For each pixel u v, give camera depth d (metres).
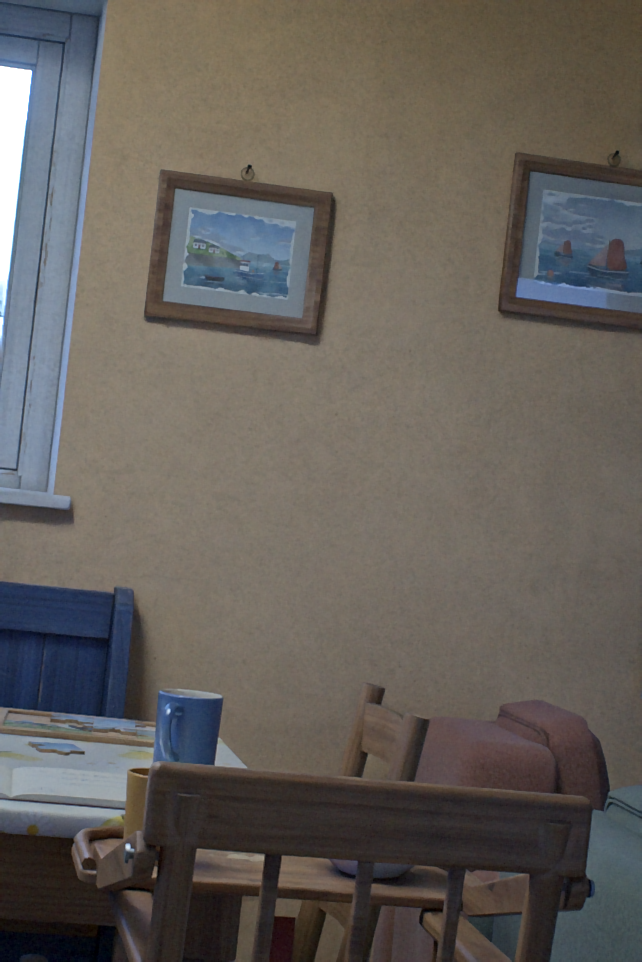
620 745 3.554
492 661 3.510
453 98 3.486
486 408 3.503
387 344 3.470
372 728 2.668
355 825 1.556
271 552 3.438
